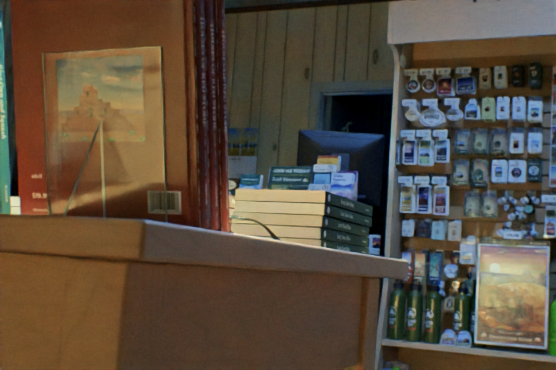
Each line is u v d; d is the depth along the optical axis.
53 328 0.636
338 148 3.695
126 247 0.565
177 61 0.720
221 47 0.751
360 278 1.163
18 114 0.800
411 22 3.678
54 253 0.591
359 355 1.159
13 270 0.660
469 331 3.770
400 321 3.657
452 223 3.774
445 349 3.512
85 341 0.611
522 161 3.680
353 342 1.139
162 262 0.598
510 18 3.496
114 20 0.744
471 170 3.770
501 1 3.521
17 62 0.795
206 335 0.739
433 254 3.792
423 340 3.747
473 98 3.909
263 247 0.745
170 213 0.737
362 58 5.530
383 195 7.862
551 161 3.665
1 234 0.612
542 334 3.381
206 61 0.732
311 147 3.706
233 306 0.789
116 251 0.568
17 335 0.650
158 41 0.726
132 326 0.610
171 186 0.734
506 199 3.688
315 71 5.662
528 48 3.834
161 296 0.648
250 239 0.719
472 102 3.820
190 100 0.718
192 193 0.725
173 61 0.722
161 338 0.649
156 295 0.641
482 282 3.508
